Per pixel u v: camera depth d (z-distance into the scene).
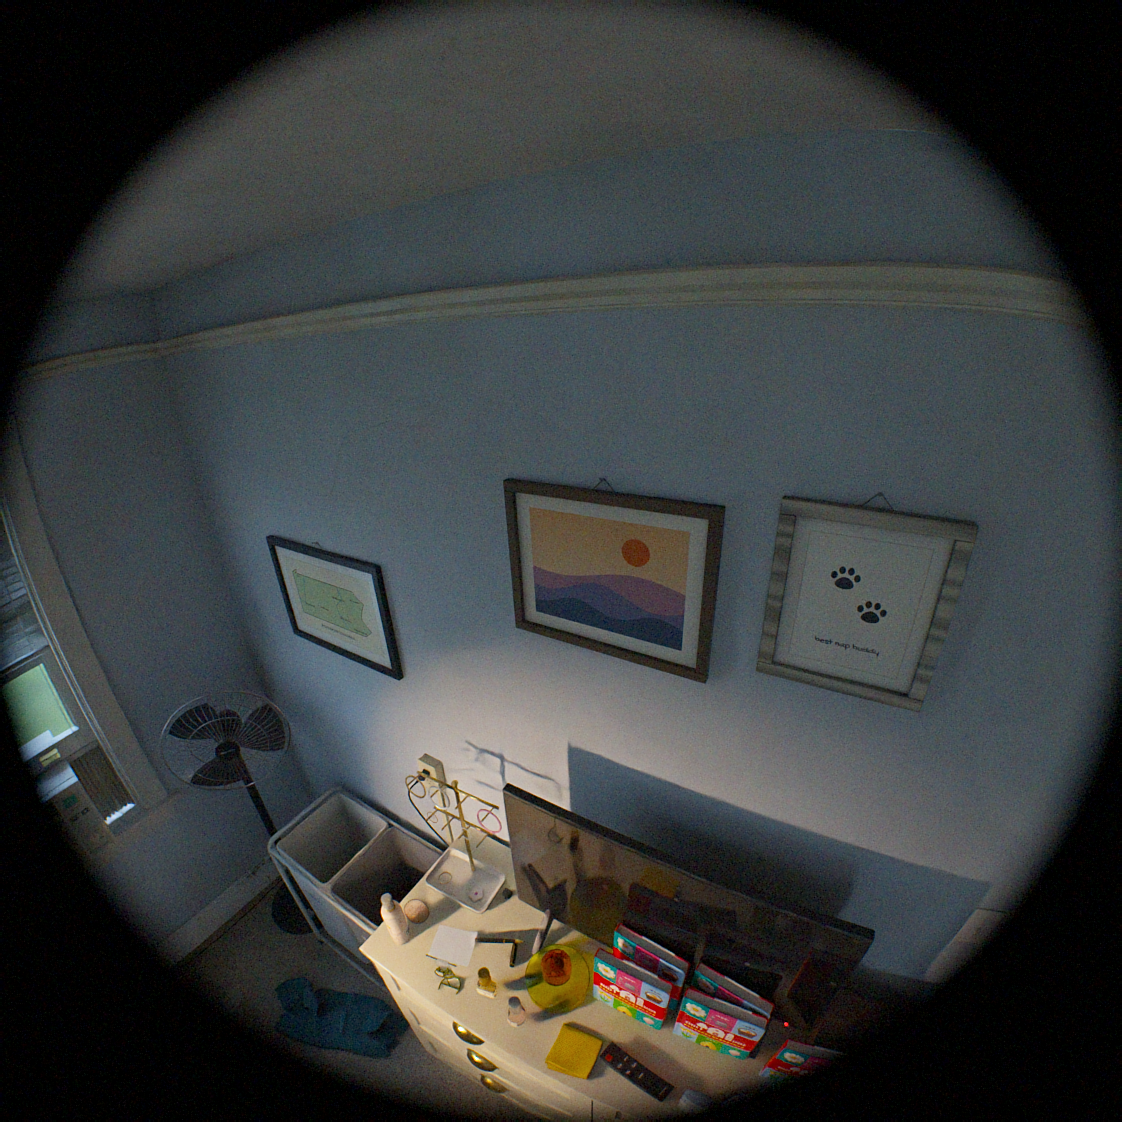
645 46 0.350
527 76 0.402
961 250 0.490
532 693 1.123
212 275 1.172
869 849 0.831
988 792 0.686
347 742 1.731
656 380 0.727
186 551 1.625
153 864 1.607
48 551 1.235
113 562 1.422
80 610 1.350
